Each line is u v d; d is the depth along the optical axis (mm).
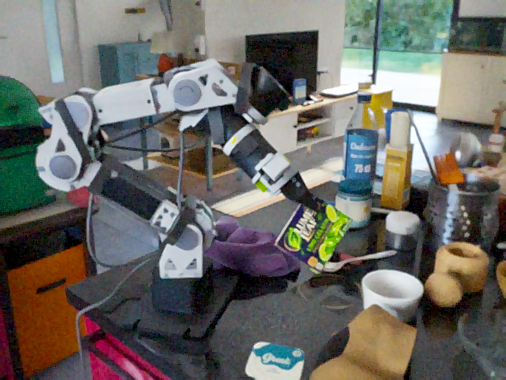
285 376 596
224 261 911
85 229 1988
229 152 723
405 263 957
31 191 1851
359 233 1081
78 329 824
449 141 5350
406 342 674
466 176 1031
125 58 5692
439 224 970
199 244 759
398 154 1166
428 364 691
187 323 766
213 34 4194
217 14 4176
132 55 5746
